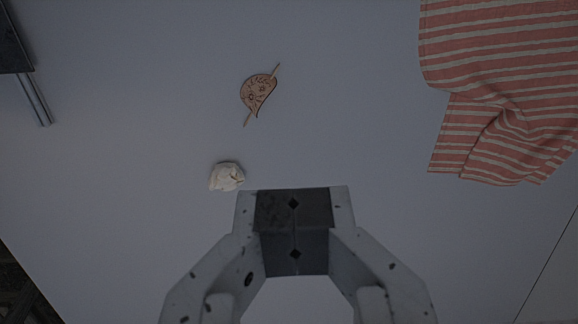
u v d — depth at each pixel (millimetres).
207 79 632
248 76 630
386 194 795
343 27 585
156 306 1023
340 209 93
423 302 70
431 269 951
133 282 957
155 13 566
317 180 768
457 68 608
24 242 861
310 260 95
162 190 775
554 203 823
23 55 572
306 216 92
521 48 609
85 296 990
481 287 1004
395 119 686
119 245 873
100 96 645
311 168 749
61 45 591
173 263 915
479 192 798
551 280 932
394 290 73
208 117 675
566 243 872
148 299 1003
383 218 838
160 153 720
